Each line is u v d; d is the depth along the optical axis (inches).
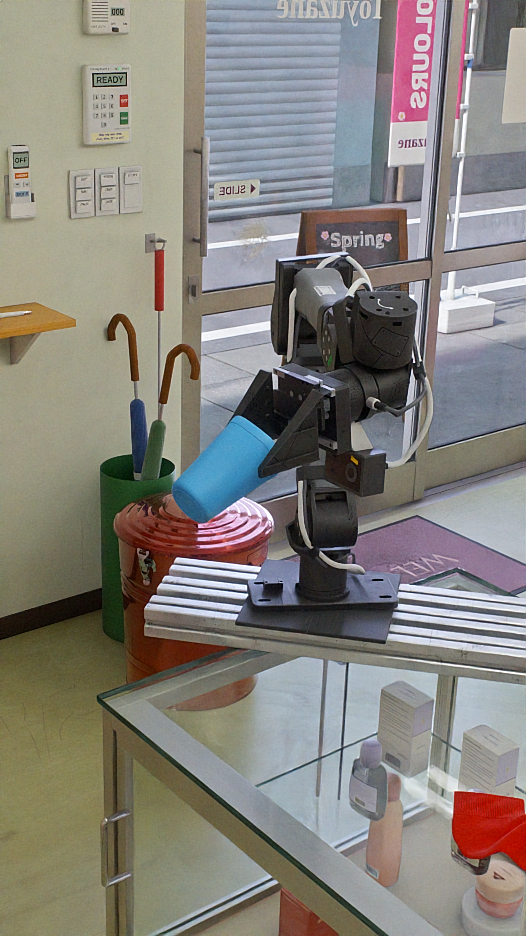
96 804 110.24
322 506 61.37
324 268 62.55
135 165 128.93
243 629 62.68
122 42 123.92
